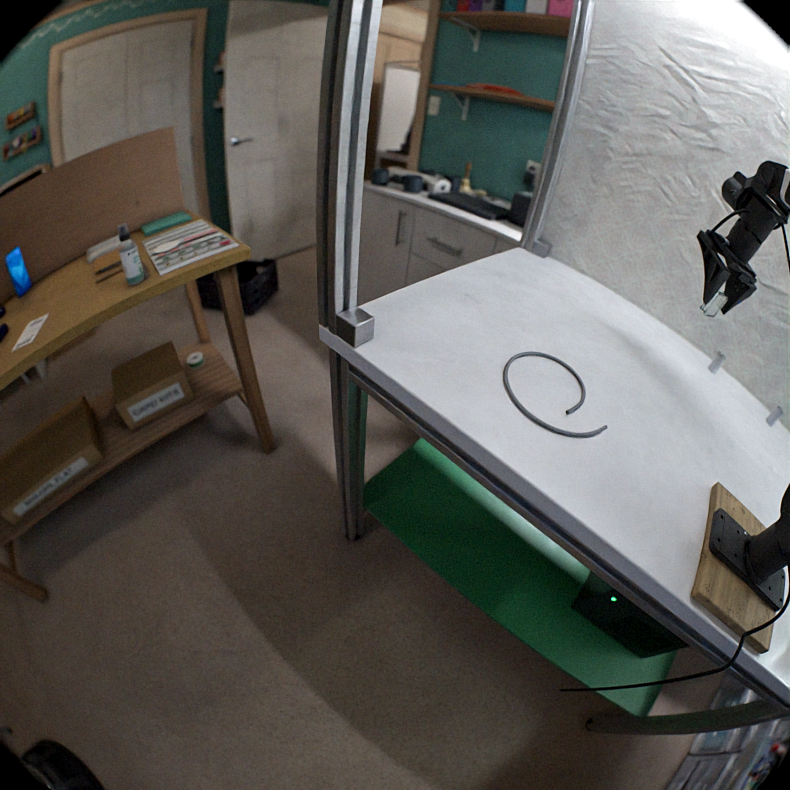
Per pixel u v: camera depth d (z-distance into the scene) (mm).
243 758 510
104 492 993
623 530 304
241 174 1743
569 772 512
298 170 2030
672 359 566
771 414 470
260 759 522
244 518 1057
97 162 580
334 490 1182
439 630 884
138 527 943
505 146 1310
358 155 310
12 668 329
